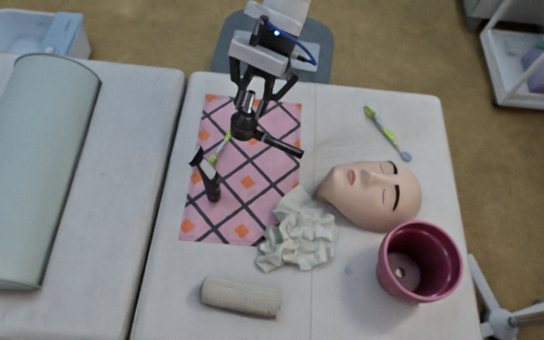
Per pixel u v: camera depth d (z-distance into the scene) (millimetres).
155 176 808
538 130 1769
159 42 1843
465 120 1763
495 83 1766
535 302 1364
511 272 1434
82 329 657
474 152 1681
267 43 595
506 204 1570
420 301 613
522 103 1711
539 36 1883
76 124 806
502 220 1534
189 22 1922
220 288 662
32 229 679
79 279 695
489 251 1466
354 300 715
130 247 729
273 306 657
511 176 1637
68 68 828
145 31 1870
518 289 1405
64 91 804
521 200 1585
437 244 683
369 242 771
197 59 1810
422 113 940
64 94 802
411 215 741
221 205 783
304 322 690
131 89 906
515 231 1515
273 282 719
